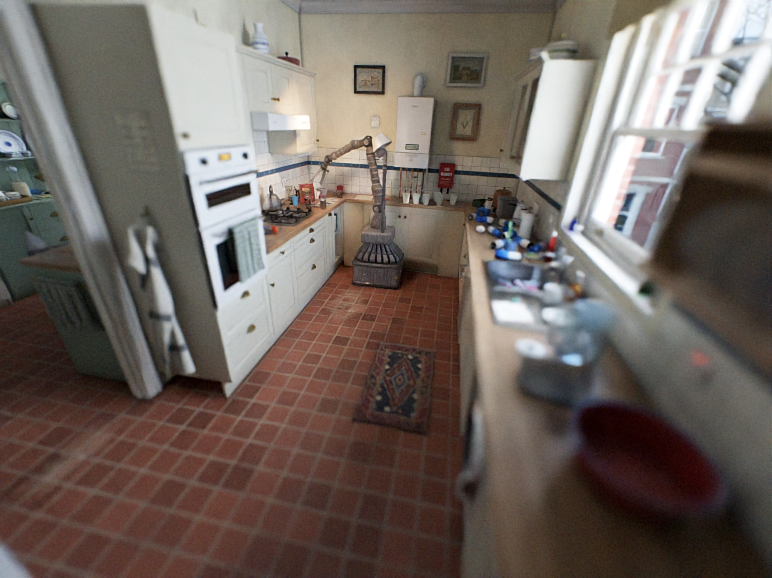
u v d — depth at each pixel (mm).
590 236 2138
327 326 3209
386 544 1573
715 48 1377
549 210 2693
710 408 962
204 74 1693
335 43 3749
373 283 3988
